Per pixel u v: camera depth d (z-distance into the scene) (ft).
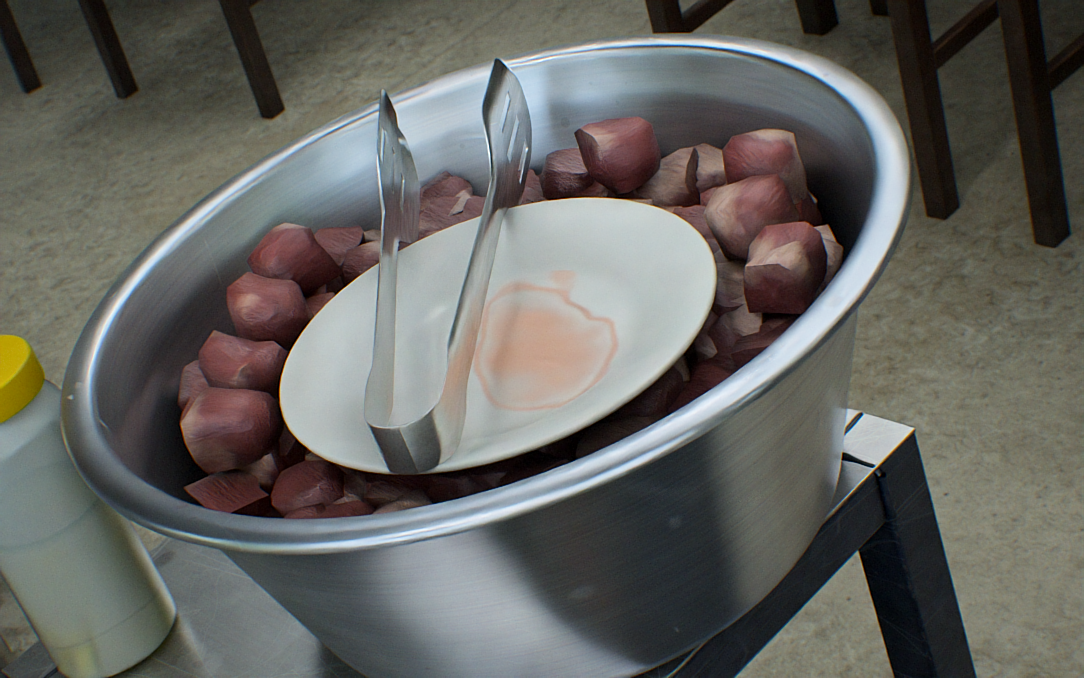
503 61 2.803
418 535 1.957
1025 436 6.421
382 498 2.209
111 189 10.185
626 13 10.049
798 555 2.355
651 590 2.183
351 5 11.269
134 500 2.156
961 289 7.199
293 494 2.254
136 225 9.743
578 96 2.768
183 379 2.542
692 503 2.114
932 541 2.631
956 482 6.338
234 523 2.062
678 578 2.190
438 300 2.451
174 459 2.470
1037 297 7.020
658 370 2.116
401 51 10.516
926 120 7.395
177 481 2.431
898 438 2.542
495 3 10.665
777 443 2.164
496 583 2.108
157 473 2.378
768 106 2.580
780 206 2.312
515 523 2.031
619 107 2.749
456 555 2.064
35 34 12.480
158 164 10.265
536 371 2.258
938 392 6.746
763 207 2.299
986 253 7.339
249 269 2.722
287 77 10.693
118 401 2.429
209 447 2.303
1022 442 6.401
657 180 2.614
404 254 2.501
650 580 2.169
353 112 2.815
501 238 2.488
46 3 12.909
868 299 7.325
